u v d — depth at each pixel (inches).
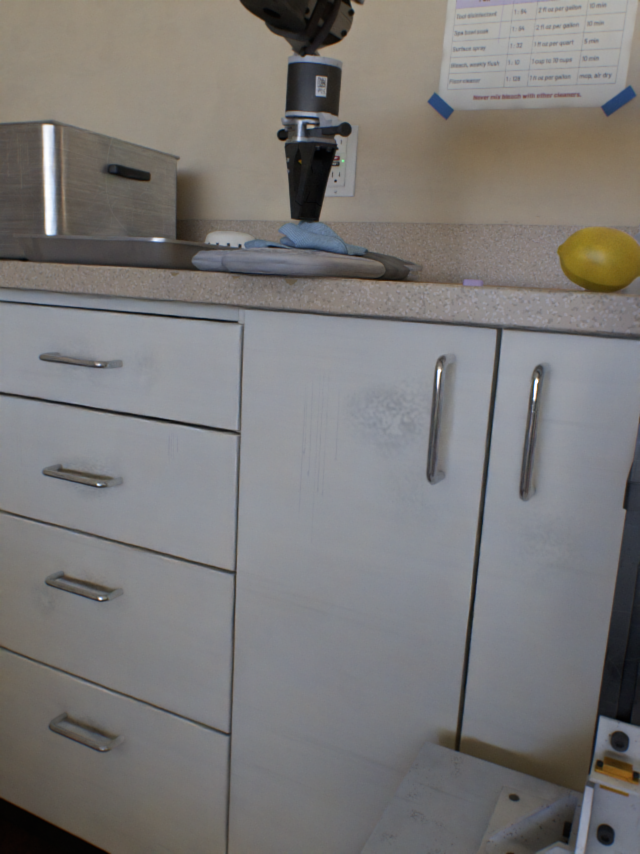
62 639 37.50
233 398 30.31
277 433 29.42
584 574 24.75
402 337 26.35
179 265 33.87
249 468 30.31
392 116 46.15
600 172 41.26
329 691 30.27
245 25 49.75
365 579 28.65
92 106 56.72
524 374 24.59
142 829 37.04
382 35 45.62
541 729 26.33
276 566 30.48
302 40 26.96
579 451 24.18
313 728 30.95
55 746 39.12
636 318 21.86
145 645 34.88
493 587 26.30
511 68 42.49
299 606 30.28
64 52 57.12
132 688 35.75
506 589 26.09
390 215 47.24
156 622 34.31
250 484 30.42
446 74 44.21
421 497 27.01
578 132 41.45
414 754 28.90
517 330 24.48
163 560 33.50
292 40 27.79
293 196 30.58
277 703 31.61
